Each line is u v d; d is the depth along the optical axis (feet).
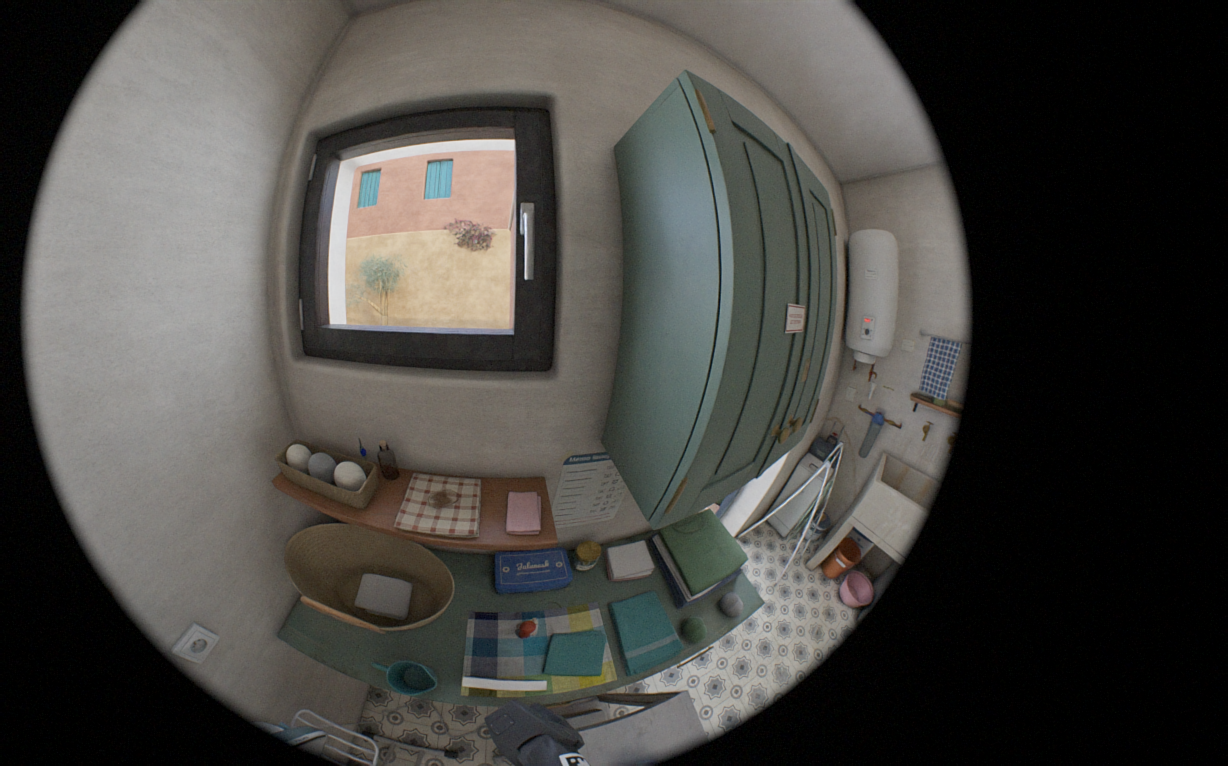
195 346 0.650
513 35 1.089
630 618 0.648
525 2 0.971
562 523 1.639
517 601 1.117
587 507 1.614
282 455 1.122
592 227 1.330
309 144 1.333
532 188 1.435
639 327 1.164
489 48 1.124
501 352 1.575
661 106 0.651
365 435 1.539
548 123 1.412
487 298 20.755
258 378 1.223
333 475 1.156
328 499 1.047
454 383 1.476
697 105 0.446
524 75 1.173
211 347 0.789
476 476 1.564
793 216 0.469
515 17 1.033
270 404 1.312
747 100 0.986
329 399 1.508
